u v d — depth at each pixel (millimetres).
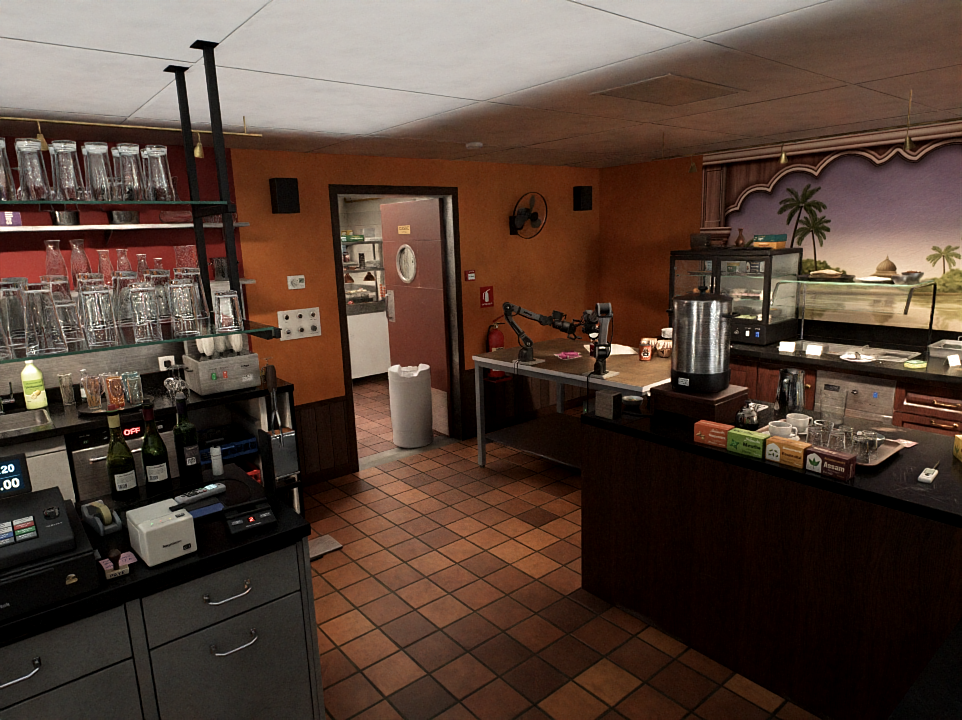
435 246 5138
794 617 2245
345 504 4163
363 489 4398
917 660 1951
